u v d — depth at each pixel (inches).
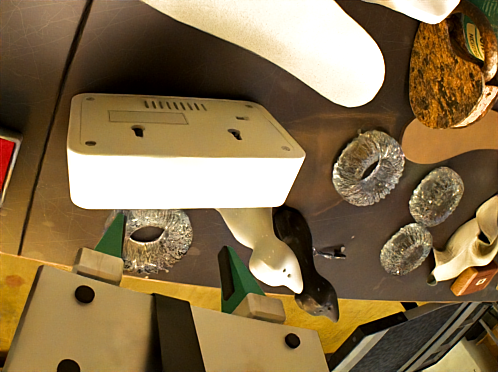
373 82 10.62
